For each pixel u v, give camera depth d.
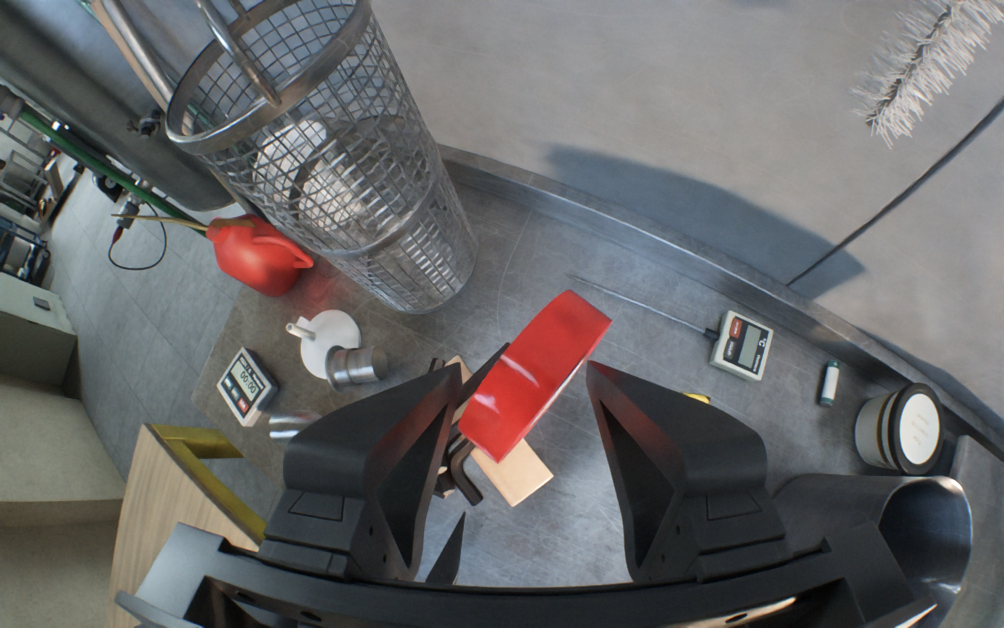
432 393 0.112
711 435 0.071
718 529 0.059
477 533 0.356
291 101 0.141
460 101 0.326
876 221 0.183
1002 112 0.062
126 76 0.570
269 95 0.131
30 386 1.470
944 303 0.181
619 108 0.246
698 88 0.193
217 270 1.649
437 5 0.221
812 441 0.318
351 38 0.144
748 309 0.365
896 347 0.267
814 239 0.241
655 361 0.370
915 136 0.116
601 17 0.181
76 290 1.979
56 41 0.367
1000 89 0.055
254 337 0.454
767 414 0.336
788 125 0.175
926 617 0.126
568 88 0.252
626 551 0.098
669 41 0.173
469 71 0.281
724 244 0.323
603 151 0.301
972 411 0.232
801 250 0.262
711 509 0.063
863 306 0.261
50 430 1.248
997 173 0.084
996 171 0.084
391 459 0.083
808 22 0.112
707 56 0.168
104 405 1.625
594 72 0.226
